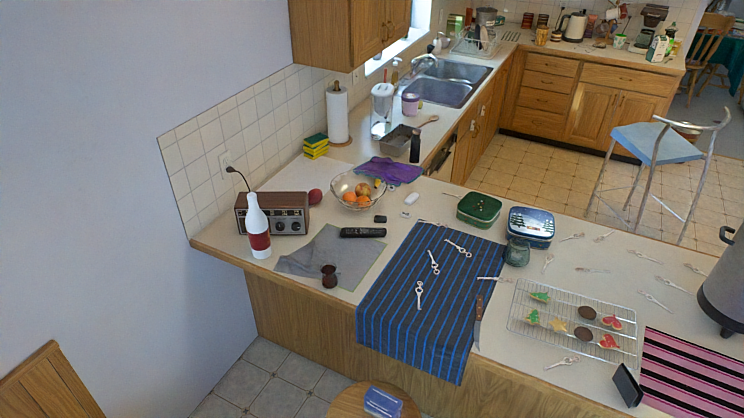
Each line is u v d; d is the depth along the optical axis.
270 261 1.760
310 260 1.748
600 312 1.551
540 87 4.000
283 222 1.830
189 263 1.905
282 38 2.026
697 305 1.599
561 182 3.846
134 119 1.469
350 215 1.989
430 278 1.695
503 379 1.816
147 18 1.405
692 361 1.416
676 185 3.828
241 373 2.401
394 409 1.487
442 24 3.871
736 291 1.385
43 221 1.294
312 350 2.396
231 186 1.995
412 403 1.609
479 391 1.931
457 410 2.086
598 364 1.410
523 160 4.121
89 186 1.394
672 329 1.516
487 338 1.485
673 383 1.356
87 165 1.368
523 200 3.639
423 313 1.564
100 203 1.445
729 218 3.477
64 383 1.492
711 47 4.667
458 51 3.676
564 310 1.579
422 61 3.493
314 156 2.338
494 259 1.777
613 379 1.361
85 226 1.420
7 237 1.216
